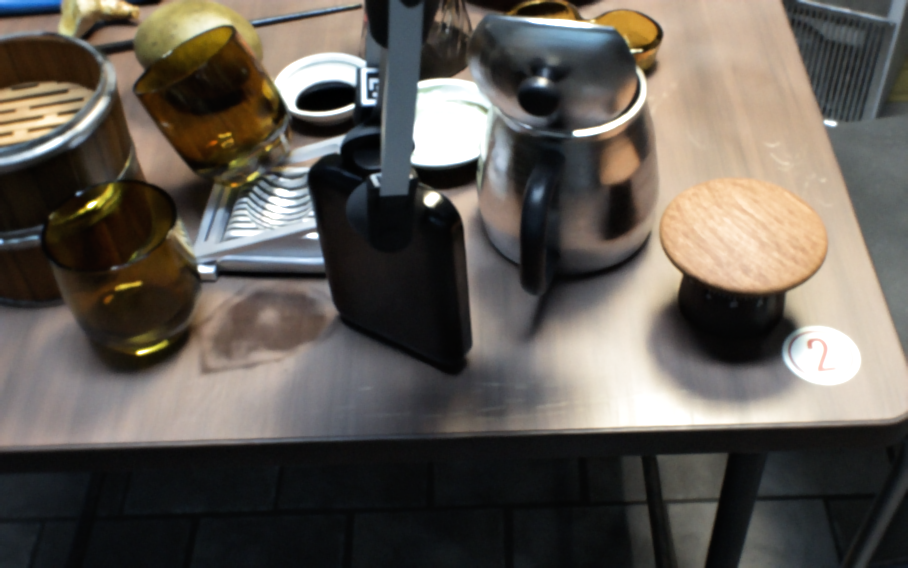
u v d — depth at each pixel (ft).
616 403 2.055
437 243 1.856
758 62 2.752
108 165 2.203
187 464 2.086
